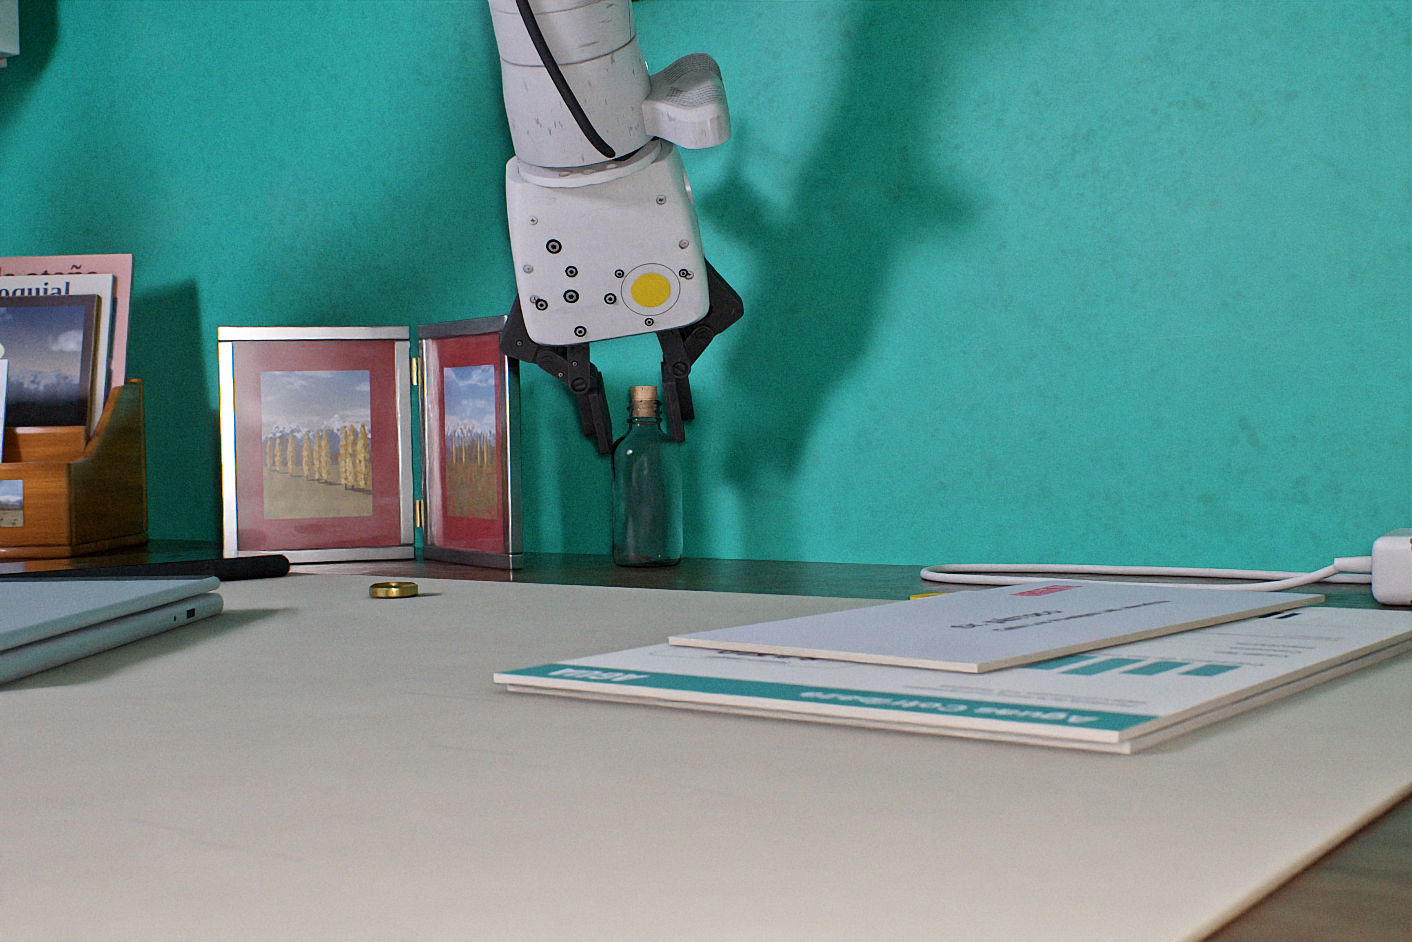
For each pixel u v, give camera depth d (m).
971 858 0.335
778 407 1.094
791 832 0.358
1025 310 1.002
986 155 1.012
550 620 0.743
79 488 1.208
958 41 1.019
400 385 1.120
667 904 0.307
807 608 0.770
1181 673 0.522
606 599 0.825
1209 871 0.322
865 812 0.375
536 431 1.202
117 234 1.437
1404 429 0.890
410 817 0.378
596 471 1.174
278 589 0.905
